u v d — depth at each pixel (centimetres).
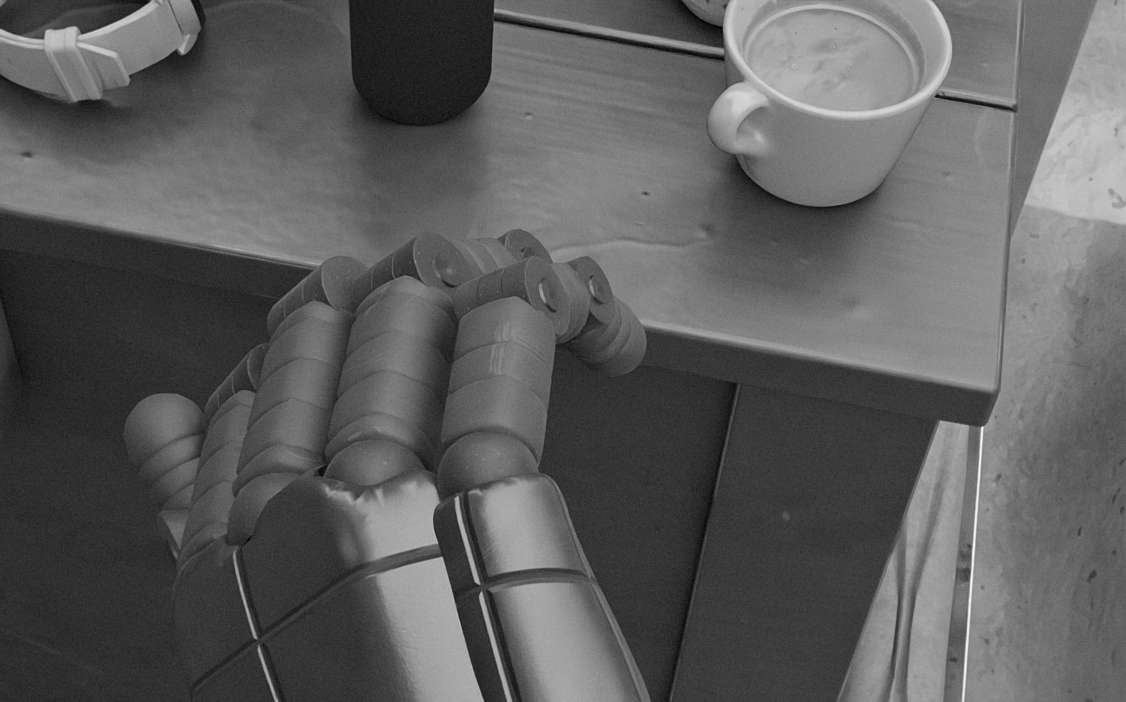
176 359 64.7
